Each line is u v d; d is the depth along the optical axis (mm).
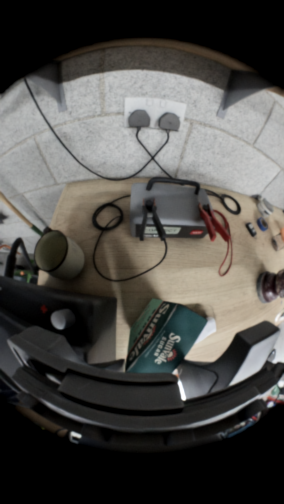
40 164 276
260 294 263
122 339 227
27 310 88
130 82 108
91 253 295
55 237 239
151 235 292
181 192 276
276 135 130
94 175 378
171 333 93
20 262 1086
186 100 149
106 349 135
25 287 98
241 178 359
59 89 74
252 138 192
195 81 89
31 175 302
